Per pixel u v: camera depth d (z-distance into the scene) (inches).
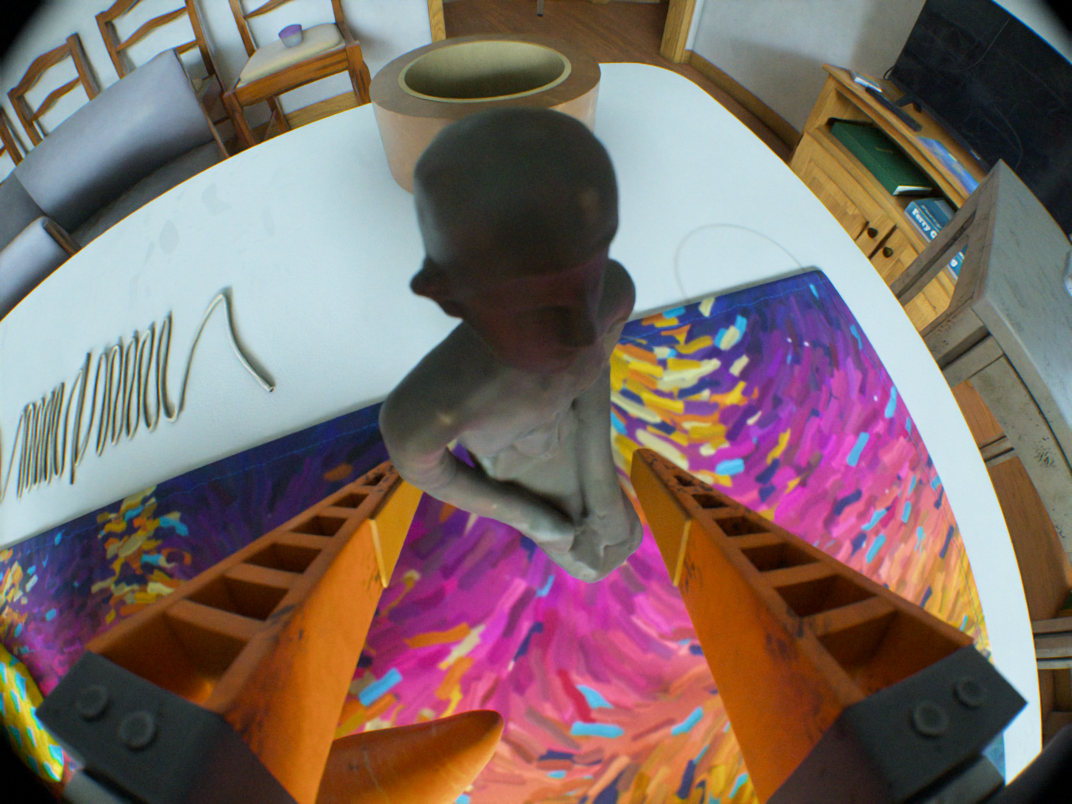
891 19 27.77
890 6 26.51
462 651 4.34
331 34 35.72
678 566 2.92
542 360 2.06
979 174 26.15
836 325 6.40
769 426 5.59
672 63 69.23
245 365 5.68
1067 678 18.34
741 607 1.98
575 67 6.34
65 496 4.54
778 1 42.18
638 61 68.23
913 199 34.93
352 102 57.20
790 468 5.34
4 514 4.05
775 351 6.10
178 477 4.92
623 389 5.74
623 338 6.07
